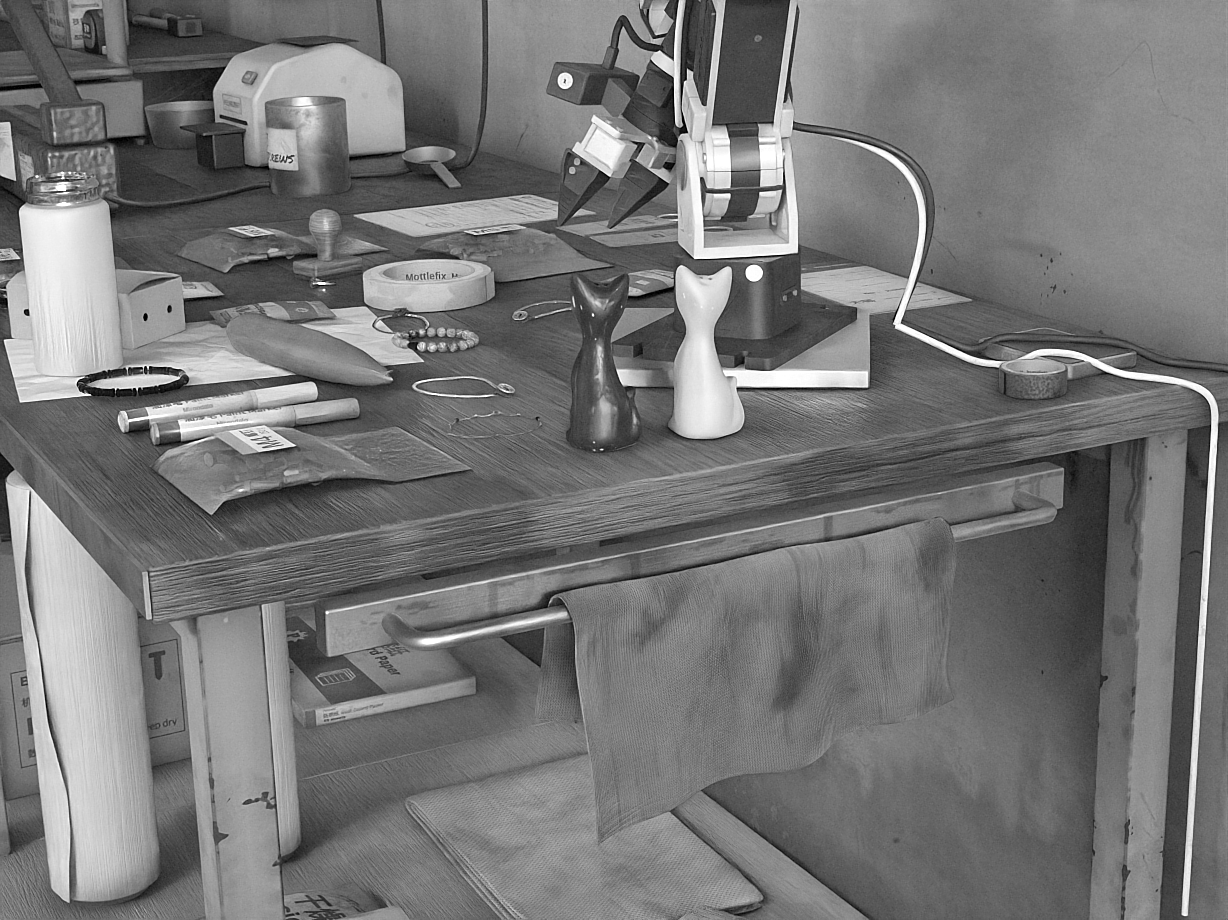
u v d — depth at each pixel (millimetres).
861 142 1538
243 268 1954
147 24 3602
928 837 1973
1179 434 1520
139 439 1404
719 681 1296
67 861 2060
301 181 2328
